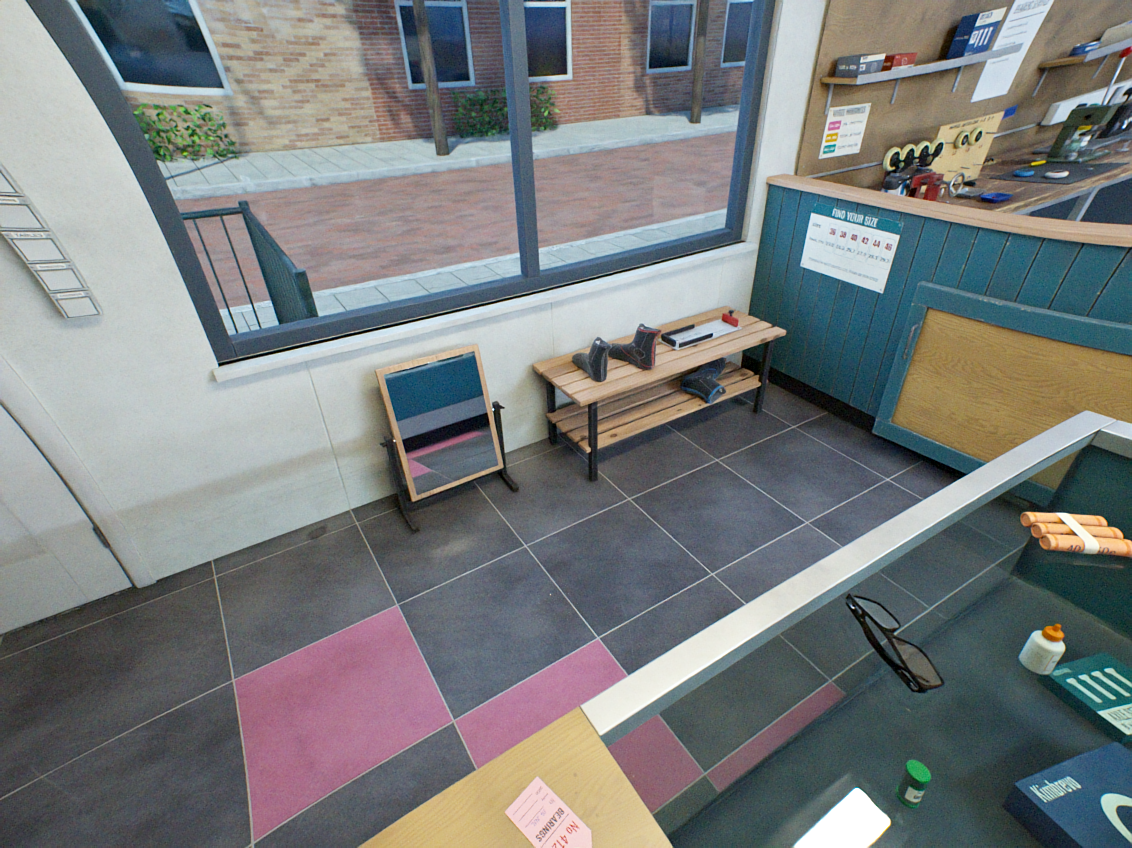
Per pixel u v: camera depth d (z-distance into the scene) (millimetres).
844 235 2732
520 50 2127
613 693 804
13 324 1741
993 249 2268
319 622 2073
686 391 2929
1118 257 2023
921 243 2468
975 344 2305
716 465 2762
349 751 1709
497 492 2624
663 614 2070
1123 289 2035
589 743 750
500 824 679
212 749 1735
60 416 1878
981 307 2236
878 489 2607
